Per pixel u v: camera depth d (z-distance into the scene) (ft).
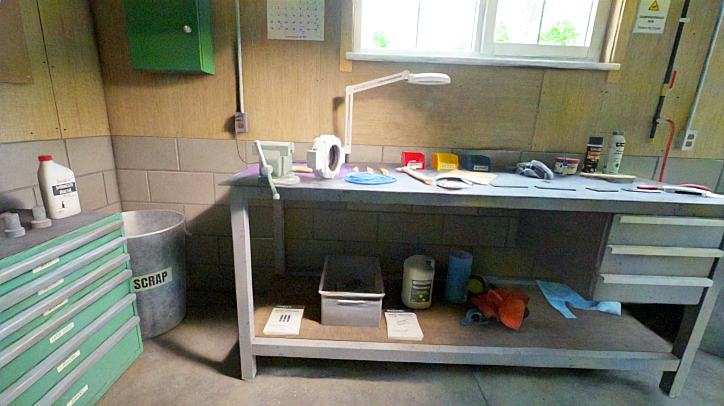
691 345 4.219
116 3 5.332
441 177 4.605
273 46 5.469
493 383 4.620
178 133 5.878
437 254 6.414
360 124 5.783
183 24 4.952
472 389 4.503
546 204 3.762
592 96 5.587
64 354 3.299
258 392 4.324
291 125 5.807
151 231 6.041
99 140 5.656
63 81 4.897
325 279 5.291
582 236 4.262
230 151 5.950
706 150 5.792
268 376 4.599
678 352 4.330
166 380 4.452
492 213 6.173
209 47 5.358
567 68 5.467
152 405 4.060
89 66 5.368
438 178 4.515
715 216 3.931
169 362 4.777
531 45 5.551
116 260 4.029
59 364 3.334
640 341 4.650
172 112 5.782
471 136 5.804
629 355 4.358
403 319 4.904
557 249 4.772
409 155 5.631
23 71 4.213
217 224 6.328
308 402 4.203
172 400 4.145
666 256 3.914
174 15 4.921
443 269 6.497
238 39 5.361
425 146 5.865
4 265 2.758
